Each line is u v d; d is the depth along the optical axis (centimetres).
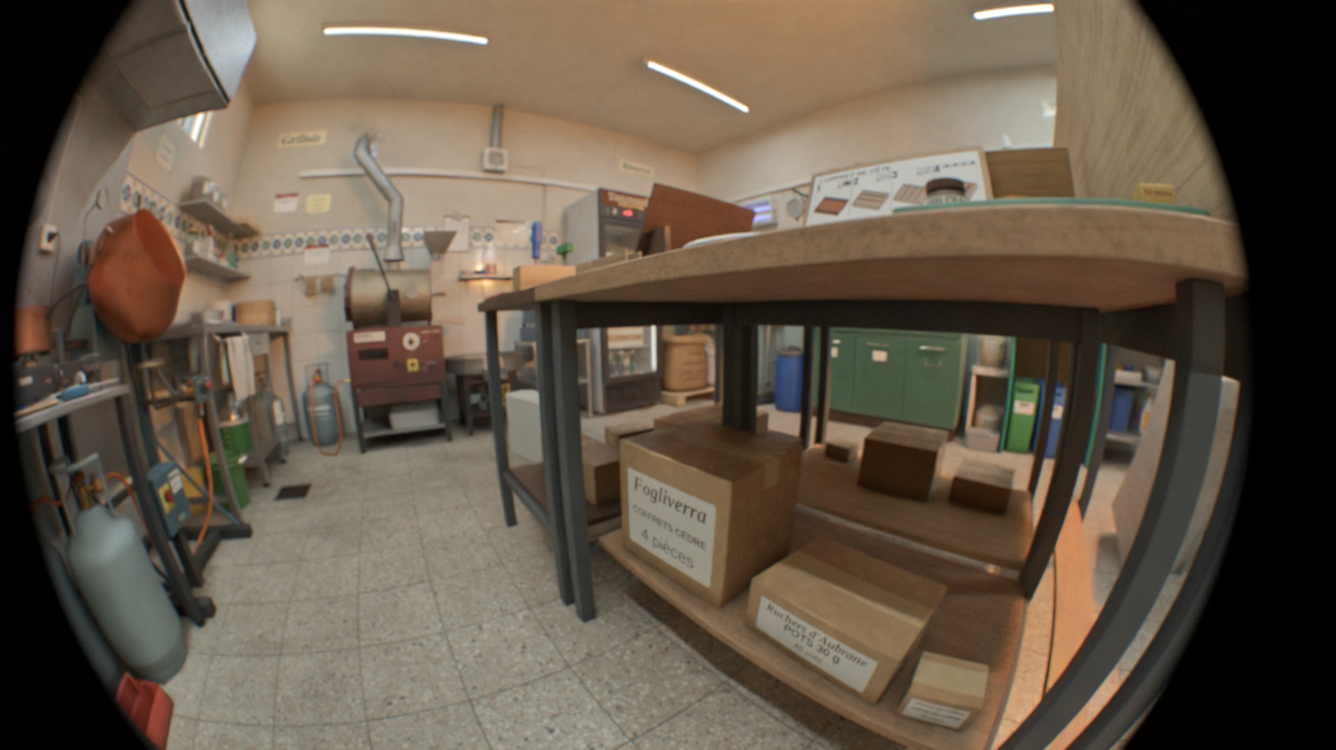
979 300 50.0
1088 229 9.9
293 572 81.6
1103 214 8.7
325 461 182.9
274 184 183.7
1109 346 49.8
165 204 75.9
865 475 102.3
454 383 293.1
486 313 125.9
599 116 319.0
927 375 197.7
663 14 174.6
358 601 79.3
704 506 61.4
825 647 40.1
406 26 145.9
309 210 206.7
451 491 163.6
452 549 116.2
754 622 52.7
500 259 305.9
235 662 36.5
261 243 185.8
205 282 135.6
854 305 76.2
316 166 203.0
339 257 227.8
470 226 287.3
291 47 117.3
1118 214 7.6
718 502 58.8
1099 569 43.8
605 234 289.0
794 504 71.8
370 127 222.9
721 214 113.4
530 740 47.7
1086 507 53.8
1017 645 29.2
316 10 98.9
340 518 123.7
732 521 57.8
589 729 51.9
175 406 97.9
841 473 114.4
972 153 48.1
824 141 284.3
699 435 81.0
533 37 191.0
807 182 305.2
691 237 112.6
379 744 36.7
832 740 41.6
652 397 333.9
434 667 63.0
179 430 100.6
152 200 63.3
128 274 35.2
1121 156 13.5
